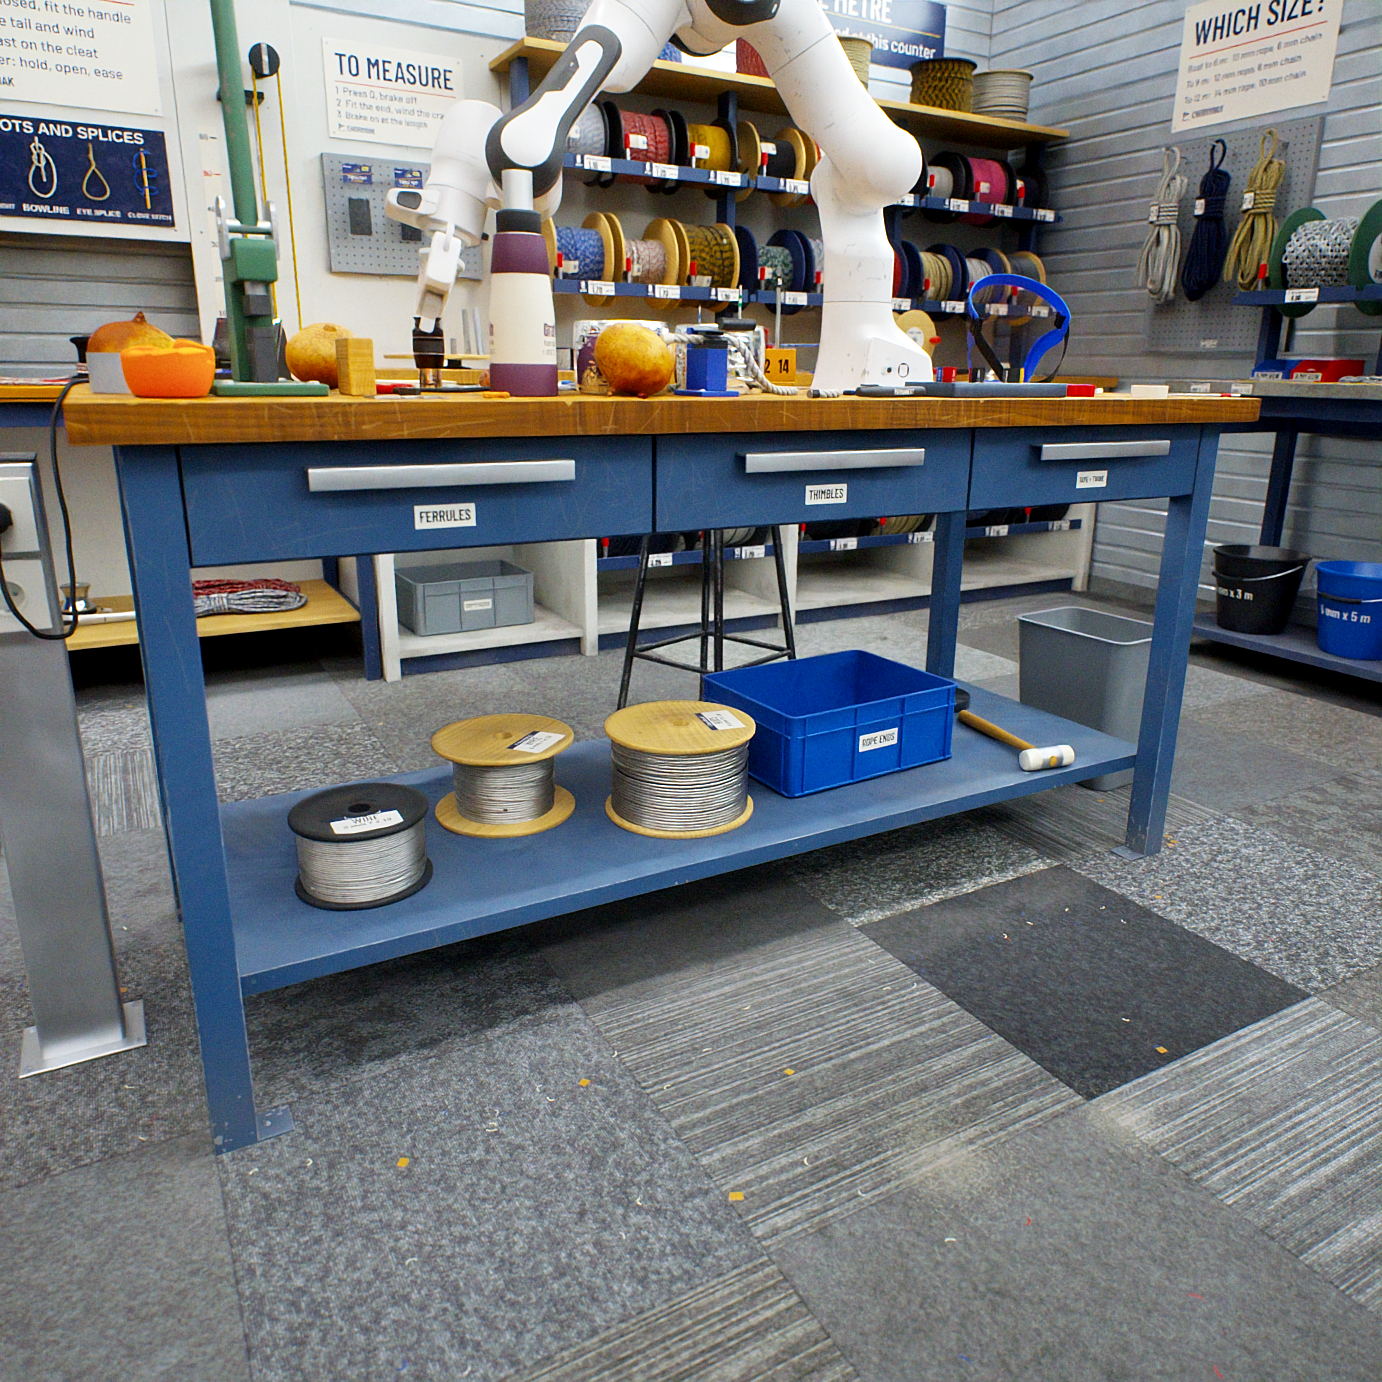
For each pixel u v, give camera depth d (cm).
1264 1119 133.9
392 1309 105.4
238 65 115.0
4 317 314.8
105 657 332.8
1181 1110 135.3
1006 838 213.0
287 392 117.1
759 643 271.1
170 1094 135.8
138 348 107.0
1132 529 433.4
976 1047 147.3
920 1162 125.8
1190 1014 155.5
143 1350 100.8
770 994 159.0
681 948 171.2
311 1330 103.1
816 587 411.5
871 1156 126.7
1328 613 312.3
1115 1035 150.3
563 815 171.0
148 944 170.3
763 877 195.3
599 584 411.3
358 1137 128.7
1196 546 190.1
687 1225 116.2
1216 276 374.2
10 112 287.2
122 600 321.8
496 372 128.9
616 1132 130.0
